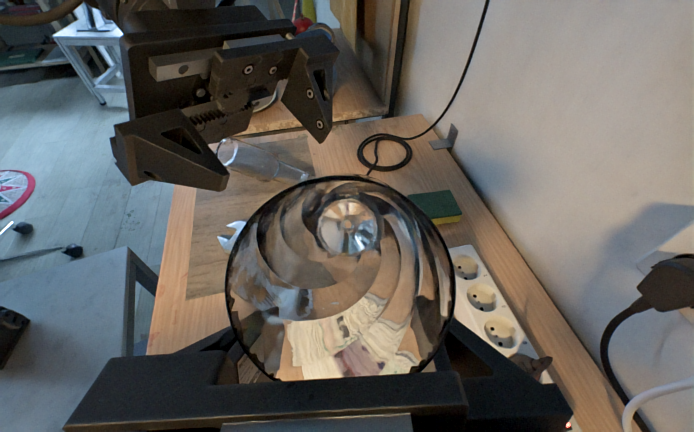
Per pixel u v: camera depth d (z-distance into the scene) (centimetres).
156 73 15.2
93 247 147.3
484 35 50.9
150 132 15.1
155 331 42.3
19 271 139.5
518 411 8.2
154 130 15.2
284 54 19.0
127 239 150.1
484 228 52.8
